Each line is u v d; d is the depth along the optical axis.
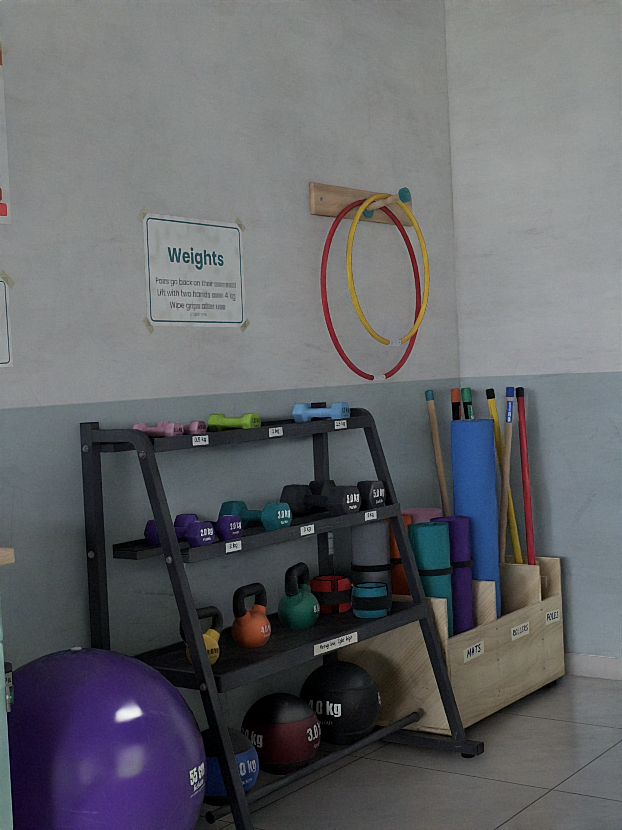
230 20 3.657
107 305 3.229
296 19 3.923
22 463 2.990
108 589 3.214
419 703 3.814
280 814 3.251
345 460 4.101
